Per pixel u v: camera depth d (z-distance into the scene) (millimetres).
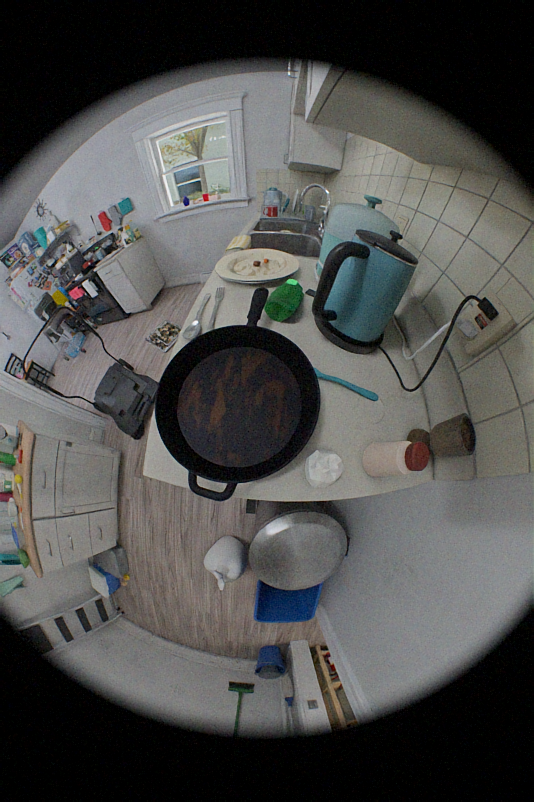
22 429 260
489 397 113
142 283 1369
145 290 1462
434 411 243
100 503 680
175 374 268
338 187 448
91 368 1427
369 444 249
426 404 270
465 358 166
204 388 284
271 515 476
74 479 520
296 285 338
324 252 310
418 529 209
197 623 488
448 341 206
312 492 226
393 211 214
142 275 1318
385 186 168
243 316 354
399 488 215
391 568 220
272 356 305
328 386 289
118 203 512
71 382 1370
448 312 189
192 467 200
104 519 665
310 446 252
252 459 241
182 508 953
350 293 225
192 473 195
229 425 260
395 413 268
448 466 180
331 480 197
